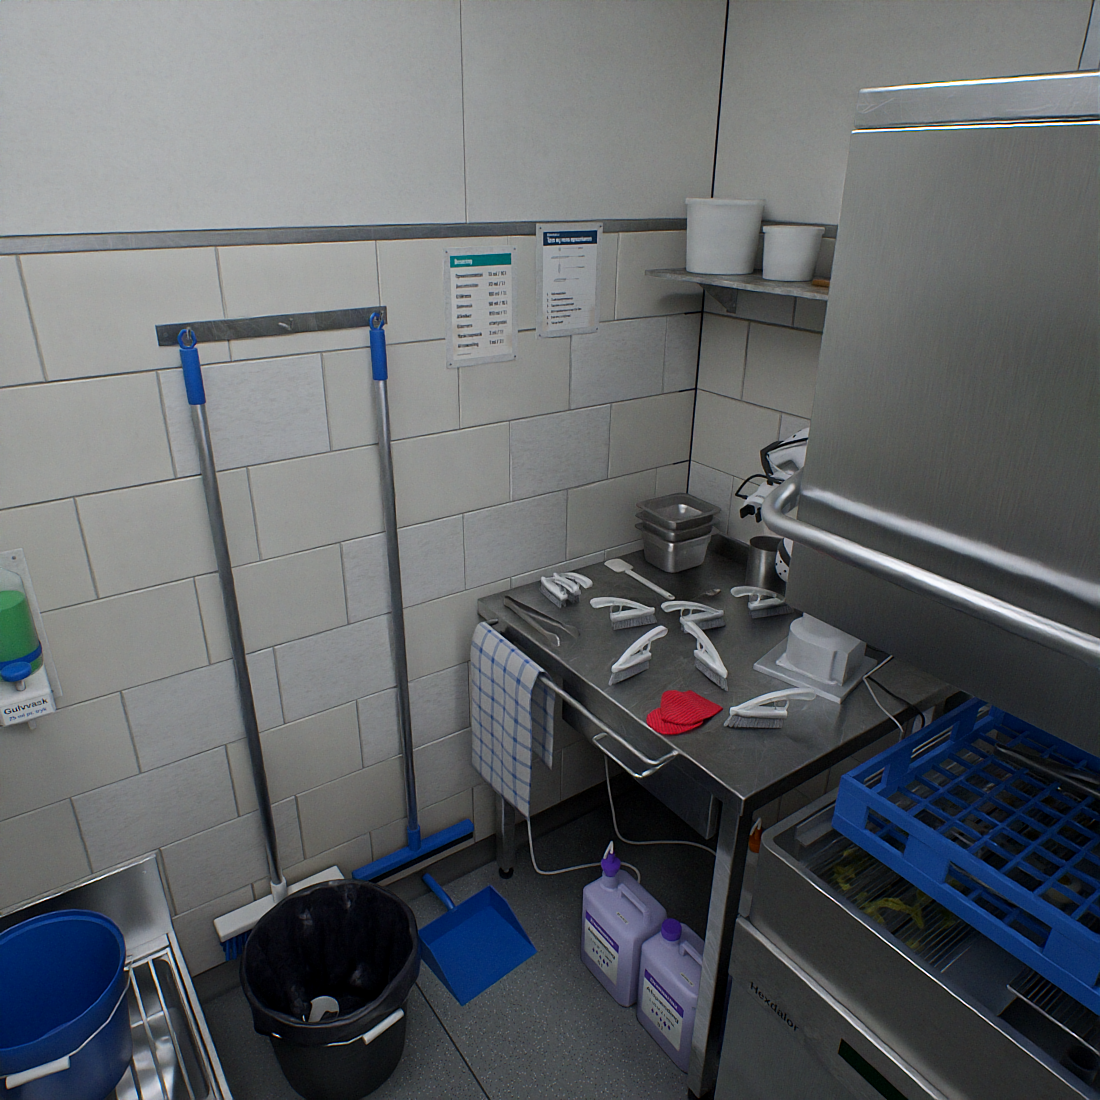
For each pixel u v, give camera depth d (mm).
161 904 1794
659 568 2158
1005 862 1467
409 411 1735
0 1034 1512
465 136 1601
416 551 1867
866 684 1630
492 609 1946
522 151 1678
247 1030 1903
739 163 1914
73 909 1678
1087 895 1231
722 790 1395
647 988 1856
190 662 1647
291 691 1805
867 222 890
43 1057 1353
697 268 1825
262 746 1811
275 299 1501
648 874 2348
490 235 1706
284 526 1663
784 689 1648
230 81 1340
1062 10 1320
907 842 1174
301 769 1891
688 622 1734
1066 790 1520
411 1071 1819
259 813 1867
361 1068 1704
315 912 1882
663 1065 1836
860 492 977
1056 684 836
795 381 1928
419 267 1638
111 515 1466
